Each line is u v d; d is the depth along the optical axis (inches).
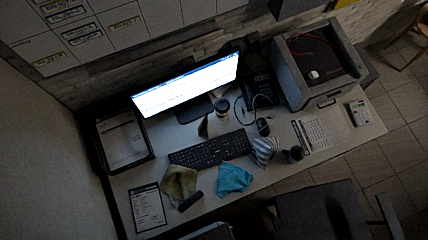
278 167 64.41
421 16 86.61
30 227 34.30
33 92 49.39
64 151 52.24
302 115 67.87
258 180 63.61
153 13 46.98
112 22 45.17
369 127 66.98
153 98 56.14
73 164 53.87
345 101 68.83
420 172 92.98
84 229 47.79
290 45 64.25
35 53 44.51
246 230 88.16
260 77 68.32
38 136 44.99
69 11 39.90
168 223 61.13
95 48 48.85
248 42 65.92
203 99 68.53
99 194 60.91
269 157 64.64
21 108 43.28
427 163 93.80
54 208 41.23
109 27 45.56
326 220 69.21
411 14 95.55
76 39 45.01
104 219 58.11
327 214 69.60
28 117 44.28
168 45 52.70
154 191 62.86
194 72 54.09
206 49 64.41
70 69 50.80
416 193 91.10
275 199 70.70
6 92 40.94
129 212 61.79
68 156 53.09
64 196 45.55
